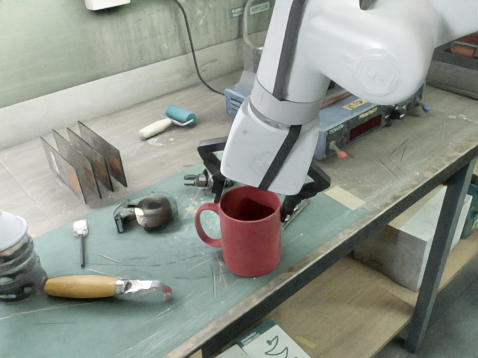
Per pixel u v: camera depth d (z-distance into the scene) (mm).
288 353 1147
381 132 926
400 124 951
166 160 867
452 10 422
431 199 1414
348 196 746
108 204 755
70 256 652
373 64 365
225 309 561
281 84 426
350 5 384
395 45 355
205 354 536
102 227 705
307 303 1341
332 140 823
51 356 515
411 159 835
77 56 957
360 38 366
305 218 703
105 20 965
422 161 828
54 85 950
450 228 1081
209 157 555
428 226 1308
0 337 539
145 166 851
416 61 356
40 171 851
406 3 395
